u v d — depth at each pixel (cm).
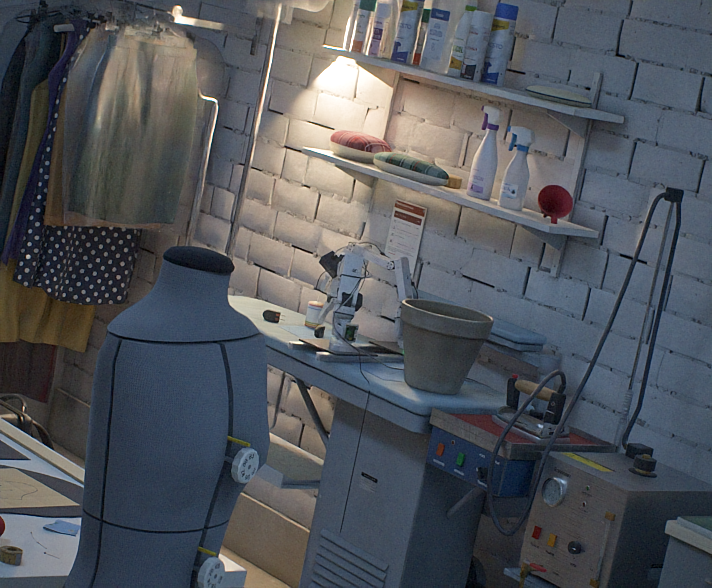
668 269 516.1
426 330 530.3
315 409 590.0
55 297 701.2
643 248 545.0
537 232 561.1
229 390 286.7
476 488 532.6
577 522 487.5
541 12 581.7
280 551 659.9
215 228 702.6
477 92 600.9
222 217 699.8
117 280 713.7
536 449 501.7
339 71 653.5
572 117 558.5
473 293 596.9
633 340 545.6
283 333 578.8
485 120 581.8
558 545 492.0
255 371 292.1
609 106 558.1
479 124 599.2
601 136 559.7
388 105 630.8
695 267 529.9
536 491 499.1
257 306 615.2
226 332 288.6
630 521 478.2
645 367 519.2
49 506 367.7
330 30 658.6
